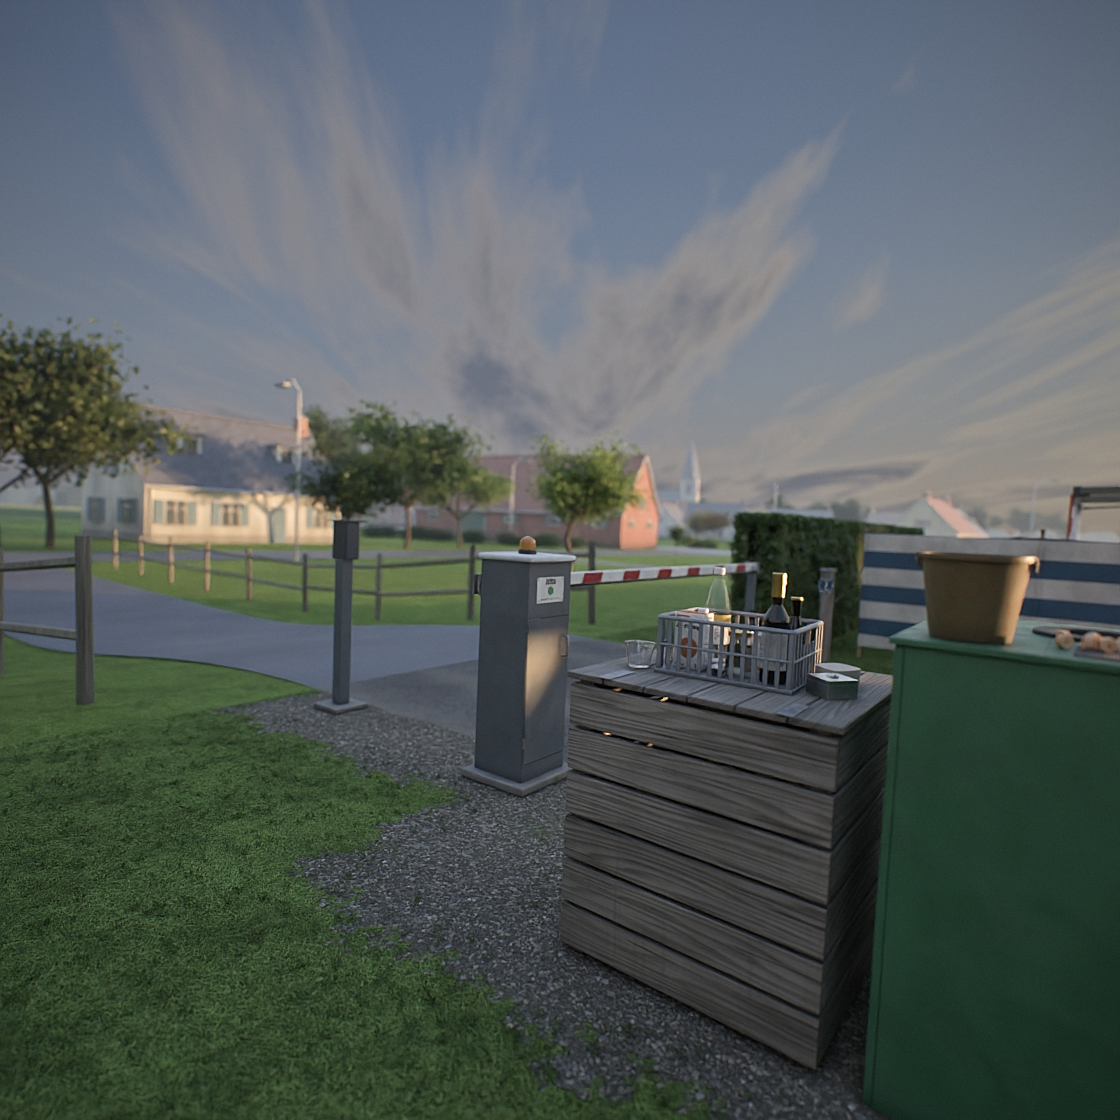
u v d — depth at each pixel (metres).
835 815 1.545
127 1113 1.401
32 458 25.056
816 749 1.546
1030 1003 1.310
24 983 1.766
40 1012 1.668
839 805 1.564
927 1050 1.420
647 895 1.825
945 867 1.393
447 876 2.383
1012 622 1.392
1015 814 1.318
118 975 1.811
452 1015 1.716
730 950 1.683
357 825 2.746
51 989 1.748
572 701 1.965
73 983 1.773
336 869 2.399
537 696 3.204
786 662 1.786
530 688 3.159
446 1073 1.536
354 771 3.323
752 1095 1.512
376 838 2.642
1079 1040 1.265
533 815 2.910
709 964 1.718
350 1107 1.437
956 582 1.396
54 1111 1.398
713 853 1.706
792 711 1.612
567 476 19.063
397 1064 1.555
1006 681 1.323
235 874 2.337
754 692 1.800
